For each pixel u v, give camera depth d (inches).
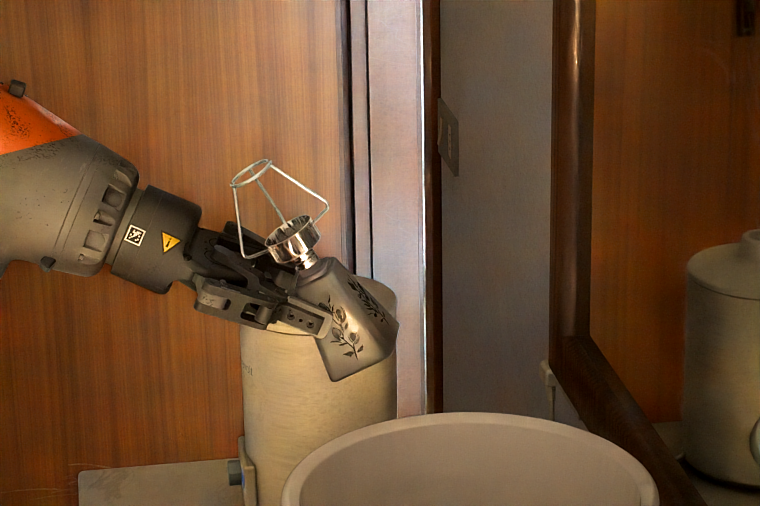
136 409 146.28
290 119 141.24
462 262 102.99
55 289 142.02
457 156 101.96
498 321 94.57
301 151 142.19
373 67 141.36
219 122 140.30
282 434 75.78
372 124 142.76
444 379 111.06
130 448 147.21
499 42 89.92
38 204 57.51
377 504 61.93
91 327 143.50
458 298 104.88
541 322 85.21
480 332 99.34
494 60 91.30
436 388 111.51
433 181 107.40
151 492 80.77
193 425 147.59
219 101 139.80
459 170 102.04
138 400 146.07
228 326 145.53
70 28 136.06
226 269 59.03
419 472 62.36
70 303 142.59
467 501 62.83
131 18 136.65
